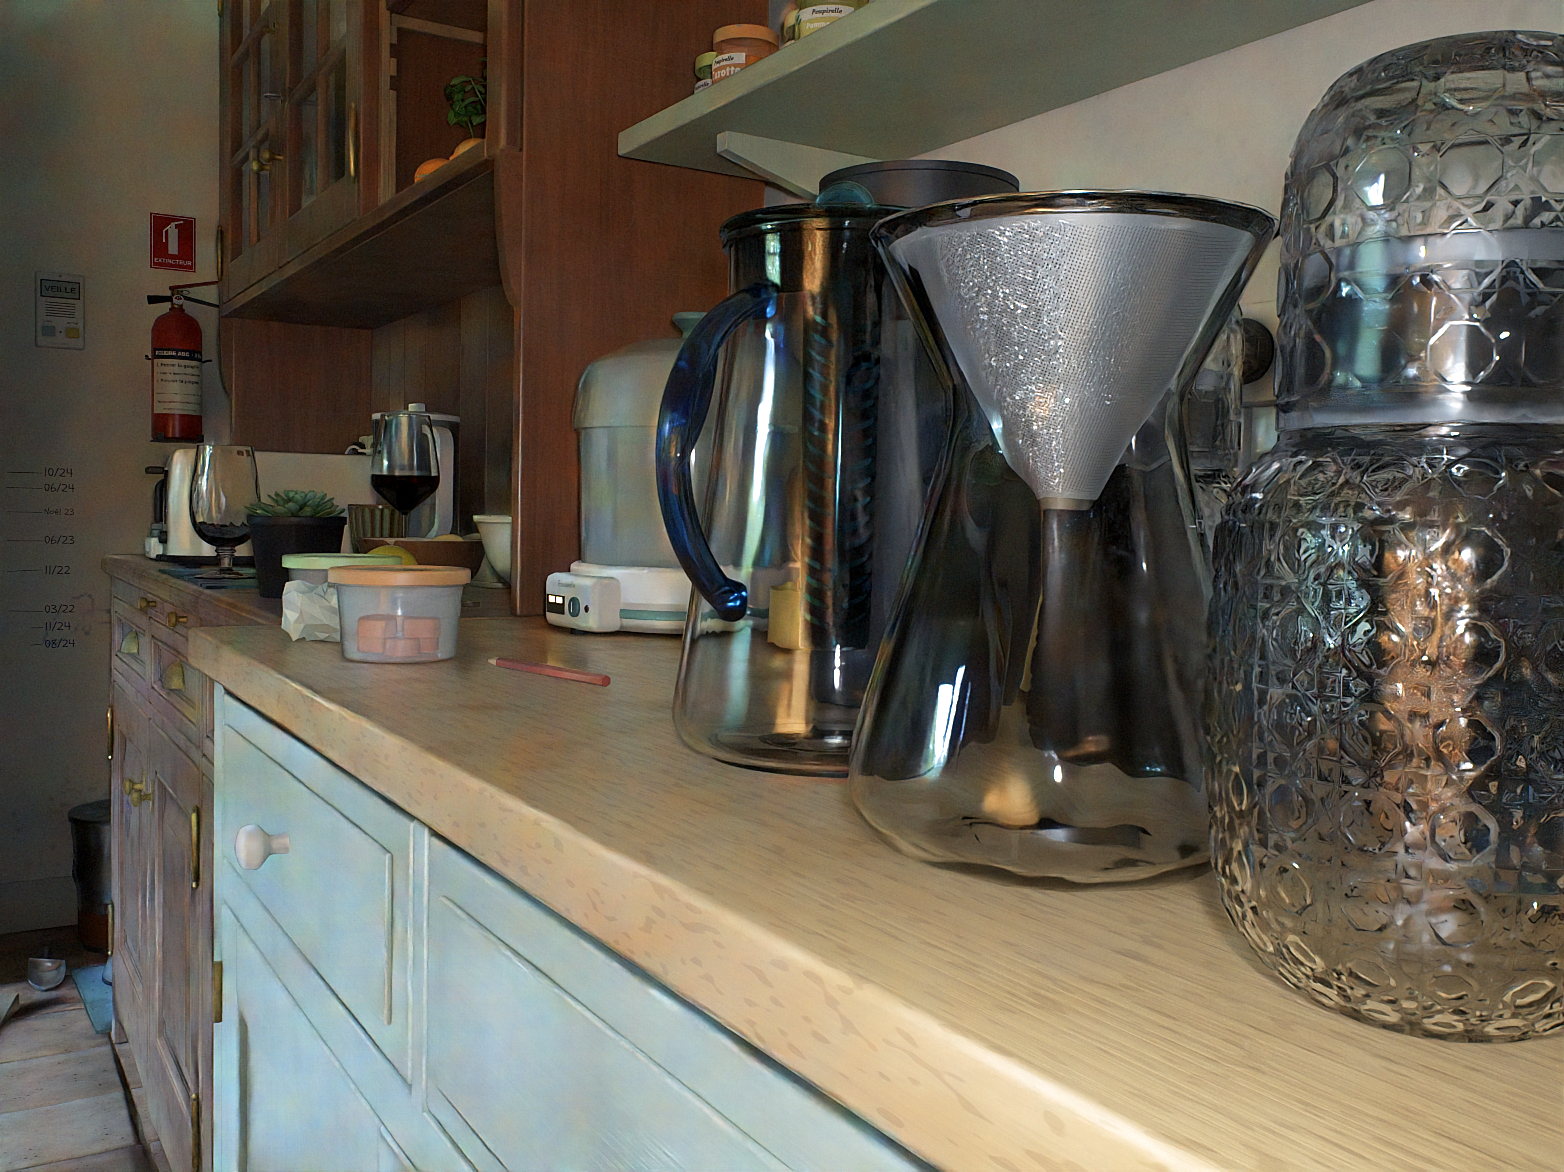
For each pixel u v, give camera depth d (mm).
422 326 2412
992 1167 274
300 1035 885
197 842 1666
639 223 1370
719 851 433
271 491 2128
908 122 1150
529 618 1321
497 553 1433
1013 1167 269
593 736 643
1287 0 862
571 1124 497
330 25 2418
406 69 1735
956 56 981
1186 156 994
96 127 3138
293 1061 903
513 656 972
